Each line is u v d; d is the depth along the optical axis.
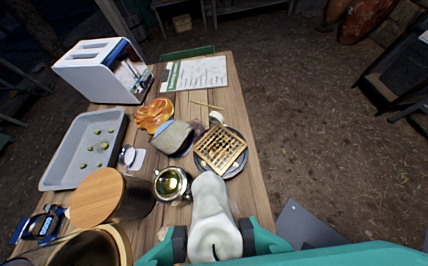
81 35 3.449
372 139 1.174
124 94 0.516
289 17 2.400
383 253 0.063
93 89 0.519
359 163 1.096
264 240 0.091
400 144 1.122
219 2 2.687
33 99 2.276
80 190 0.263
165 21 2.820
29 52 3.381
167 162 0.425
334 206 0.980
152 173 0.413
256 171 0.372
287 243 0.083
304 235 0.917
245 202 0.339
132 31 2.350
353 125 1.260
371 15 1.464
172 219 0.344
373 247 0.066
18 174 1.538
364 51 1.716
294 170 1.140
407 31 0.982
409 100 1.088
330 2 1.937
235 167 0.322
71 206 0.250
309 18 2.287
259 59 1.939
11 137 1.789
